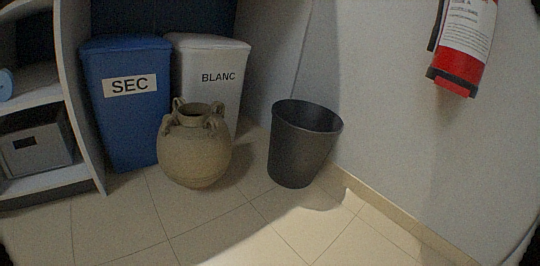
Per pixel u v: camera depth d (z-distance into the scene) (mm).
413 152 555
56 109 583
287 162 663
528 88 216
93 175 456
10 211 243
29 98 266
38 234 275
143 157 655
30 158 330
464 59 290
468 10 250
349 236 560
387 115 610
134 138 597
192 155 489
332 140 620
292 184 713
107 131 518
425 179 528
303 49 828
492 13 210
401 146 586
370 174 696
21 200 296
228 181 715
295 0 776
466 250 386
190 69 625
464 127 413
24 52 436
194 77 647
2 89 201
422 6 434
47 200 384
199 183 539
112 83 468
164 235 465
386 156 635
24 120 437
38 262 202
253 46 1064
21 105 242
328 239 546
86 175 439
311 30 778
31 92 291
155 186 614
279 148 662
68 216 390
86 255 321
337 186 783
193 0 926
